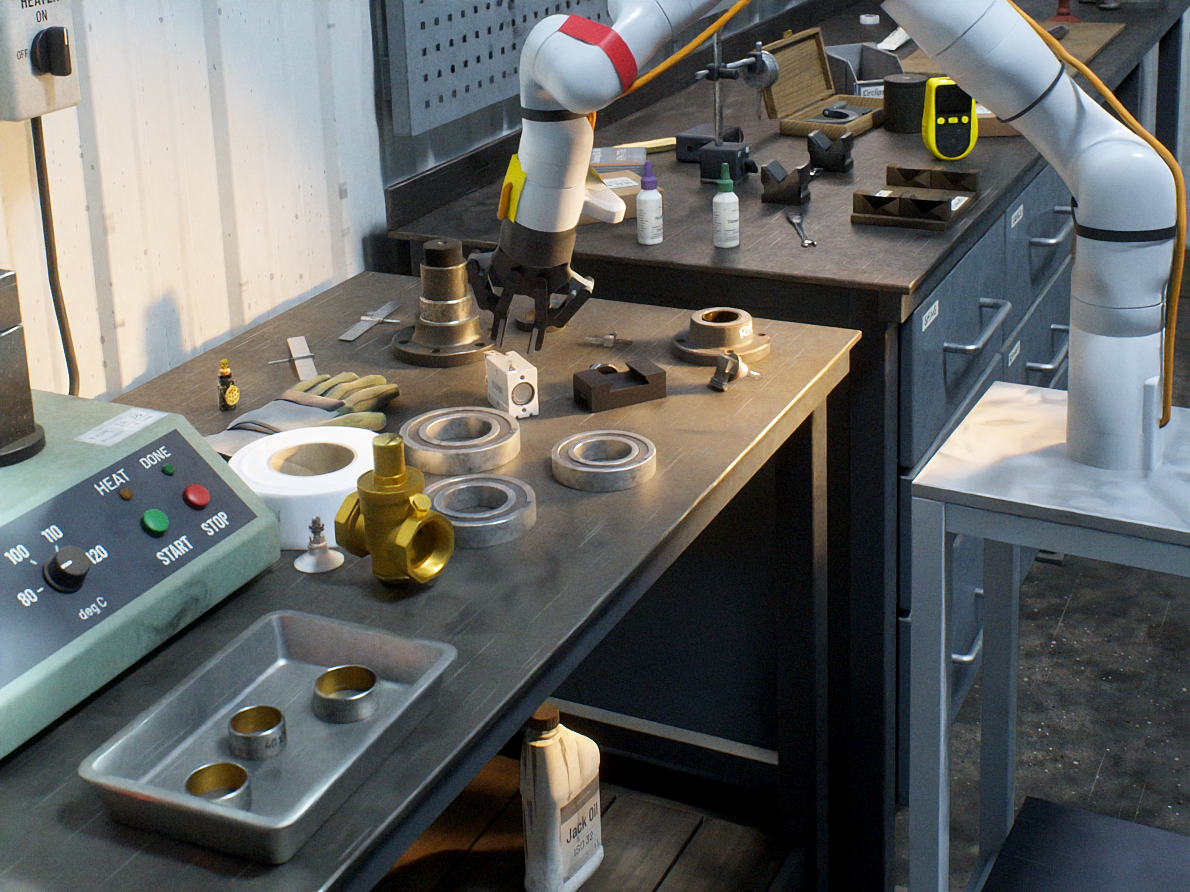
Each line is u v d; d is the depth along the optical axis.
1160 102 4.370
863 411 2.131
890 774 2.255
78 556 1.288
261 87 2.173
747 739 2.380
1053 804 1.992
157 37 1.996
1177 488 1.676
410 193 2.402
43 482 1.356
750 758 2.334
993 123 2.765
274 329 2.104
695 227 2.324
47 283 1.859
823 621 2.076
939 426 2.291
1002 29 1.656
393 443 1.417
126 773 1.160
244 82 2.148
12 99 1.696
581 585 1.430
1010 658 2.006
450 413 1.756
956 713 2.503
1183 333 4.428
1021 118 1.710
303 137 2.269
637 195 2.253
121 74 1.945
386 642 1.281
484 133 2.704
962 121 2.612
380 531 1.422
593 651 2.467
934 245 2.198
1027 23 1.685
